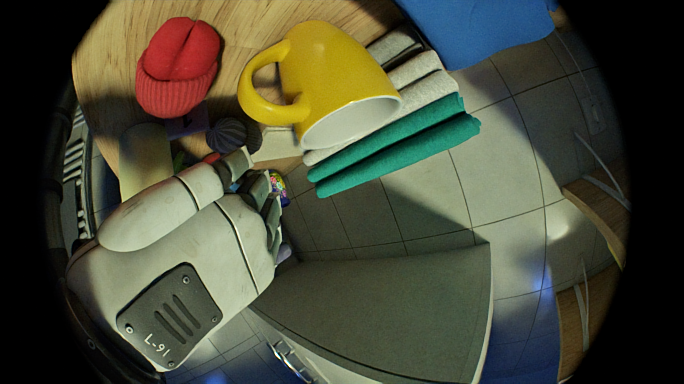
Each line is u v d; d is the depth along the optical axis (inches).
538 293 9.19
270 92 8.08
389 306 12.64
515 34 3.17
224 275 2.45
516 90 8.19
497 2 2.13
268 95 8.25
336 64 3.85
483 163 12.38
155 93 2.61
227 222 2.55
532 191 9.57
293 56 4.23
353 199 22.87
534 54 5.15
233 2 2.52
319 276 24.57
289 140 14.94
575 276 5.31
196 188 2.23
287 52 4.38
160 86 2.53
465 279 10.99
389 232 20.74
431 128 6.51
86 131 7.89
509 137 10.11
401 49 6.00
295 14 3.96
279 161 20.95
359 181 8.86
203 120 6.30
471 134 5.23
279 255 5.55
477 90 10.70
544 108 6.75
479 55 5.35
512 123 9.54
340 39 3.99
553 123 6.49
